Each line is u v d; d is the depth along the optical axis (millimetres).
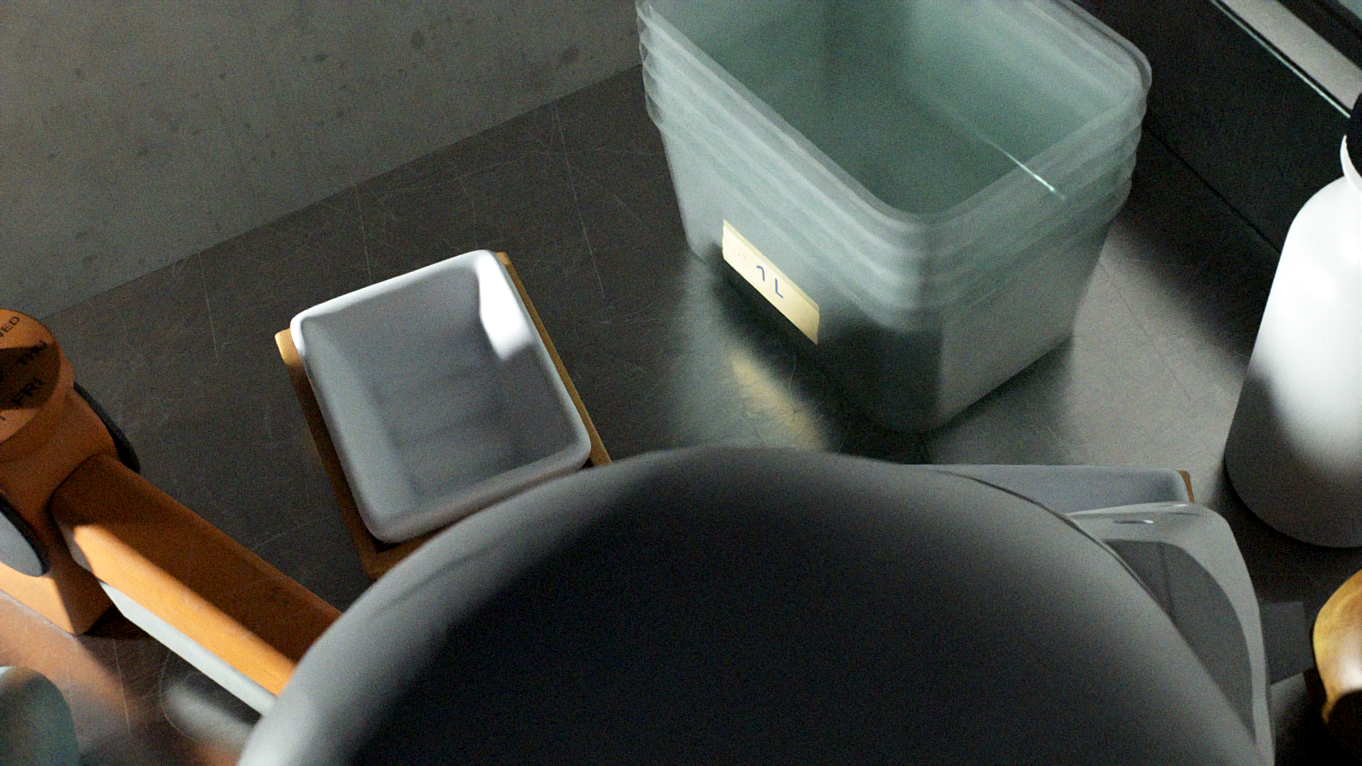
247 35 855
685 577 103
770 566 102
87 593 645
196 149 887
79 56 817
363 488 640
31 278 891
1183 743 100
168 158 882
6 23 787
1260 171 729
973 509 110
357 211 794
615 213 782
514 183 798
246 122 890
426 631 107
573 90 987
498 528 111
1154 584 235
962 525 107
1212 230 752
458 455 679
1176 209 761
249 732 639
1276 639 311
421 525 634
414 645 107
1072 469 624
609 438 708
